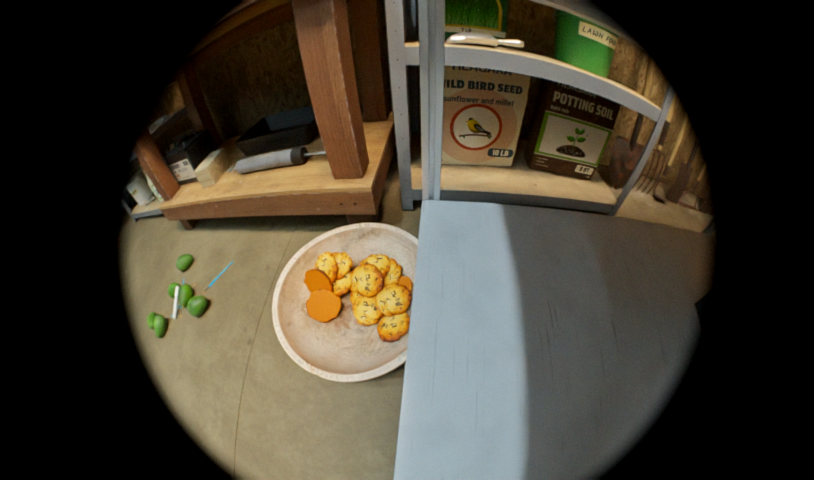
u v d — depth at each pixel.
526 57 0.400
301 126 0.914
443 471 0.212
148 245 0.799
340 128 0.497
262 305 0.615
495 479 0.196
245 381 0.462
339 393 0.472
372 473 0.345
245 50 0.651
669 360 0.243
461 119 0.703
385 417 0.439
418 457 0.228
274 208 0.667
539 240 0.455
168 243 0.798
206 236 0.811
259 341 0.542
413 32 0.664
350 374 0.405
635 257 0.412
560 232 0.467
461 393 0.287
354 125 0.508
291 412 0.428
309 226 0.815
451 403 0.279
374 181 0.627
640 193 0.941
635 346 0.287
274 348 0.534
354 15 0.517
